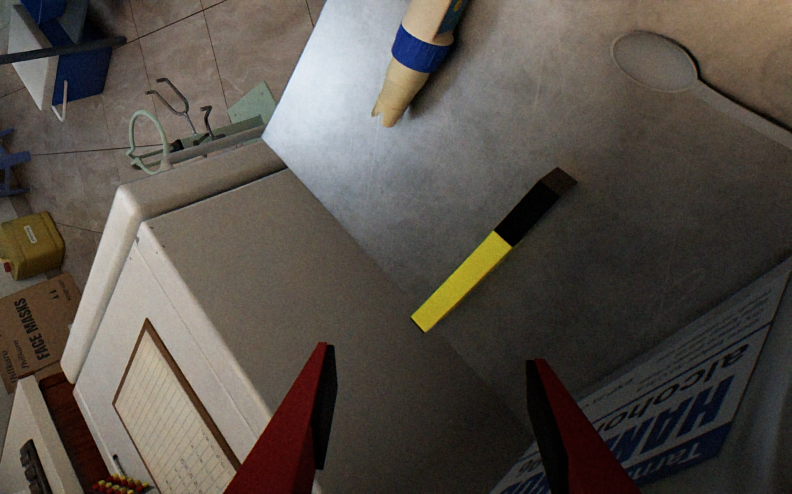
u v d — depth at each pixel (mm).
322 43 442
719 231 223
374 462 383
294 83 476
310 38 453
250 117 1571
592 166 272
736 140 215
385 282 528
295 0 1371
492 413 422
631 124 254
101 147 2469
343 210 440
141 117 2127
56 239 3047
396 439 399
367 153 414
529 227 282
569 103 280
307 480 110
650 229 249
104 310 687
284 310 490
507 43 309
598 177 270
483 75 325
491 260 304
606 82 262
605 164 266
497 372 329
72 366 803
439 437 402
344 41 422
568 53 278
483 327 336
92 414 760
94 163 2556
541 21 290
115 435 694
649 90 245
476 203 336
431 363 457
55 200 3073
